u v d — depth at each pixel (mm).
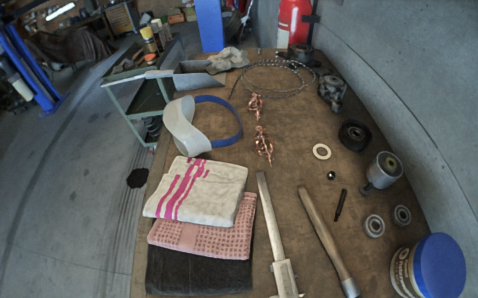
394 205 286
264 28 2025
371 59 394
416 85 271
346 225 274
